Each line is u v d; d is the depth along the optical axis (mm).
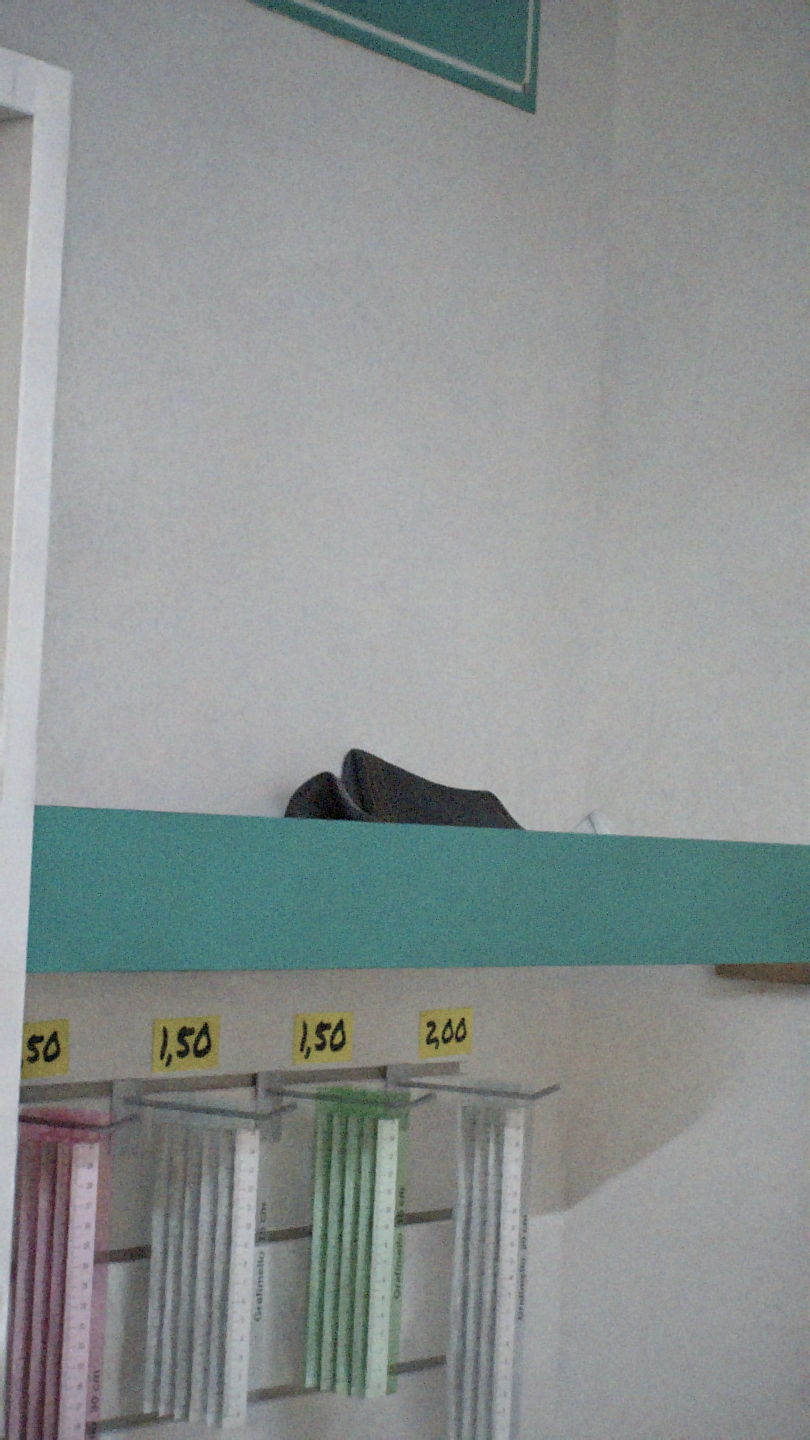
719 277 2058
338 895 1431
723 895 1720
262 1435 1791
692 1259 2025
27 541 1063
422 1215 1932
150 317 1727
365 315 1890
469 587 1985
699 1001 2034
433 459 1950
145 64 1720
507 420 2017
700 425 2060
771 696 2015
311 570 1849
